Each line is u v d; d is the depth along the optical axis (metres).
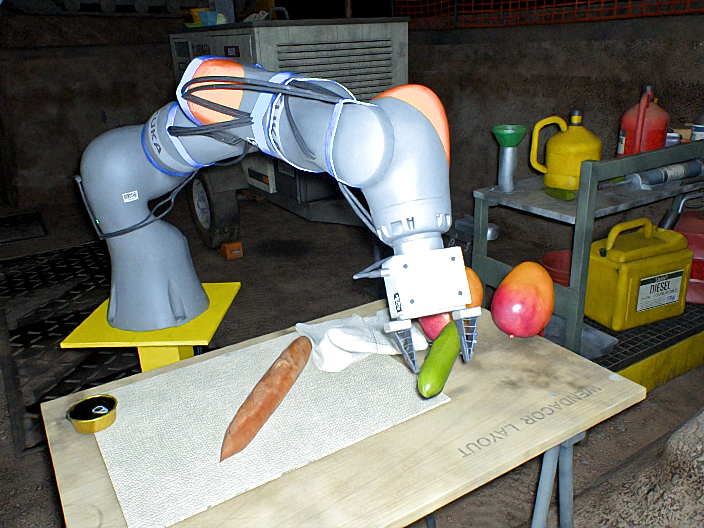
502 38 4.295
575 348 1.814
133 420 0.892
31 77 5.376
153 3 6.217
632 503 1.391
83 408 0.884
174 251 1.372
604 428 2.101
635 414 2.169
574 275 1.741
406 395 0.921
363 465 0.782
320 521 0.696
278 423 0.869
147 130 1.158
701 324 2.220
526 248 3.842
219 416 0.891
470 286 1.023
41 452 2.114
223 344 2.788
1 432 2.235
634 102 3.553
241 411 0.850
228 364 1.033
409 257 0.727
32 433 2.212
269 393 0.885
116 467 0.795
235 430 0.810
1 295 3.468
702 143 1.867
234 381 0.981
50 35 5.535
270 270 3.669
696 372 2.411
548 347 1.050
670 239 2.181
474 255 2.094
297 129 0.787
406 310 0.716
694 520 1.254
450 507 1.782
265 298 3.276
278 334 1.139
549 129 4.067
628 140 2.077
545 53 4.055
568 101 3.940
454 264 0.737
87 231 4.615
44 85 5.438
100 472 0.794
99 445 0.841
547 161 1.994
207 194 3.803
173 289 1.380
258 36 3.148
